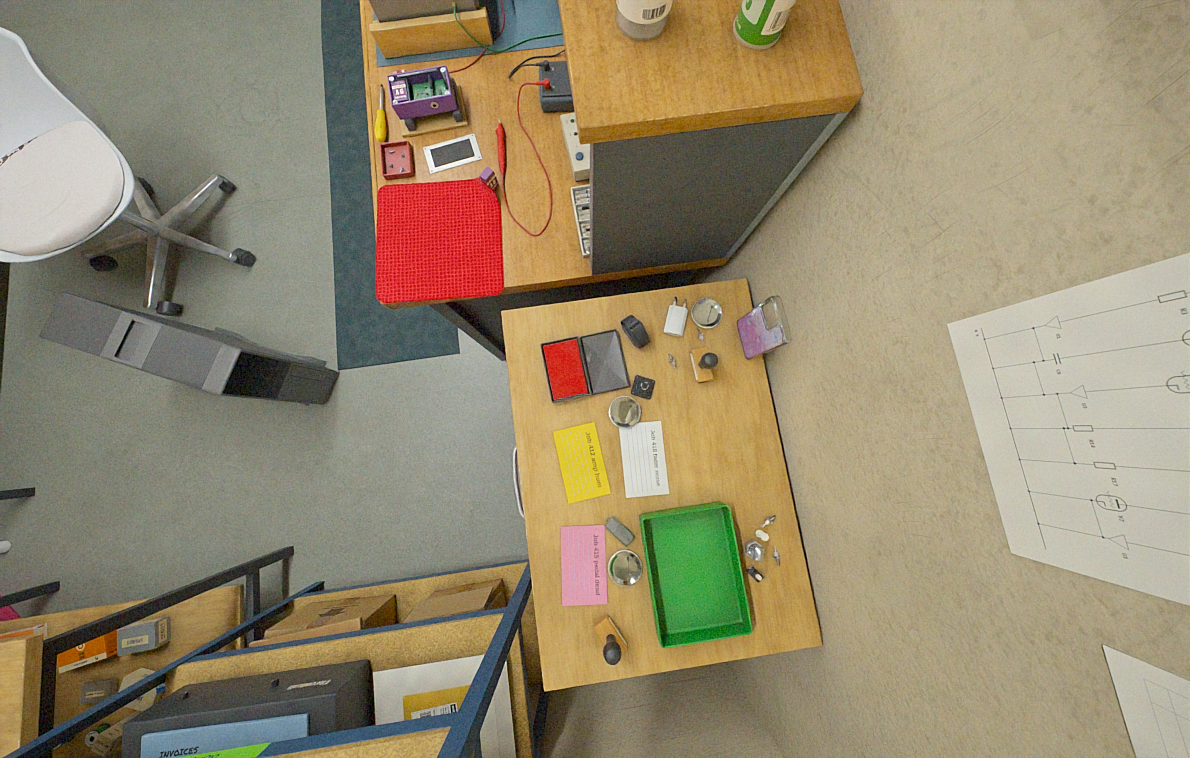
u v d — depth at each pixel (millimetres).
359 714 937
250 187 1792
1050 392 302
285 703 864
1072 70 267
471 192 825
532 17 888
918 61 374
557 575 672
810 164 552
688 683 1283
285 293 1721
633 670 652
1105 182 258
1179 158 226
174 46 1894
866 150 450
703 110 411
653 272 834
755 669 1080
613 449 704
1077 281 280
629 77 416
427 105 796
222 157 1812
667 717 1151
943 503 414
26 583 1542
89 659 1277
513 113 855
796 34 426
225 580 1272
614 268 783
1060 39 271
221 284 1725
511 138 846
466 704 682
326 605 1349
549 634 659
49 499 1588
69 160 1301
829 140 507
